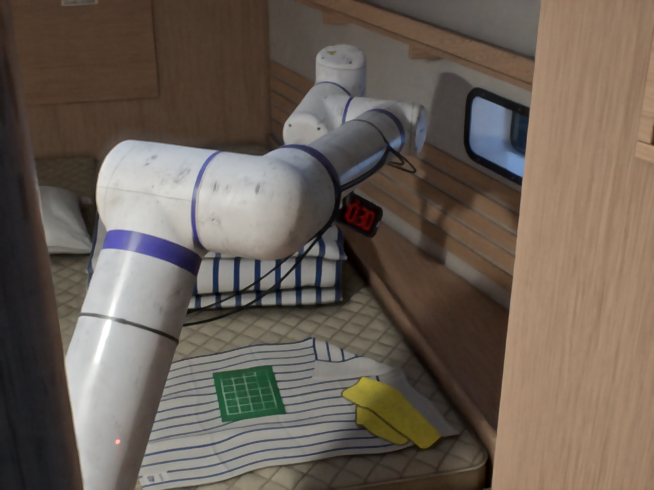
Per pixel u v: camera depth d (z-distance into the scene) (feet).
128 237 3.689
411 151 5.356
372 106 5.374
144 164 3.784
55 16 9.933
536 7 6.335
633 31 2.228
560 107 2.496
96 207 9.325
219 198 3.639
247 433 5.779
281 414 6.003
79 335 3.628
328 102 5.464
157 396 3.670
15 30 9.900
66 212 8.215
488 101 7.280
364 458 5.632
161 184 3.727
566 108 2.478
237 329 7.032
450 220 7.853
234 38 10.529
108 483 3.466
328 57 5.698
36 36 9.977
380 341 6.886
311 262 7.128
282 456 5.605
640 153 2.276
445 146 7.730
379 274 7.953
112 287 3.631
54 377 0.479
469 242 7.657
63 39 10.057
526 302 2.813
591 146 2.434
